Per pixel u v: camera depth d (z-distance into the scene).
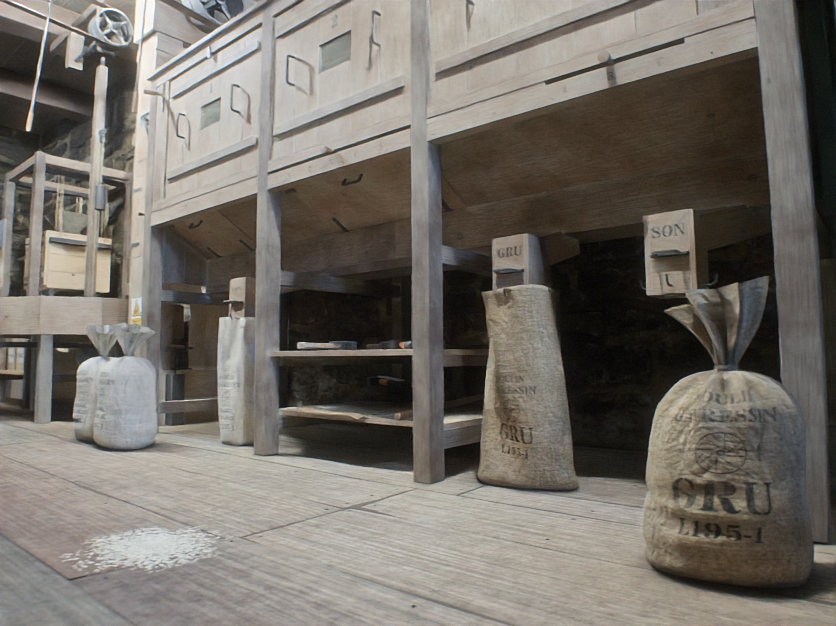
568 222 1.965
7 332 3.513
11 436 2.898
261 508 1.545
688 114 1.586
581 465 2.116
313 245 2.783
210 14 3.721
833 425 1.815
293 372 3.760
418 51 1.955
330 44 2.882
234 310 2.752
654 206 1.786
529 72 1.680
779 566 0.923
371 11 2.129
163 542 1.239
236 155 2.628
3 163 6.876
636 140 1.718
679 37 1.414
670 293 1.514
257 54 2.576
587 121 1.719
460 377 2.946
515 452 1.761
